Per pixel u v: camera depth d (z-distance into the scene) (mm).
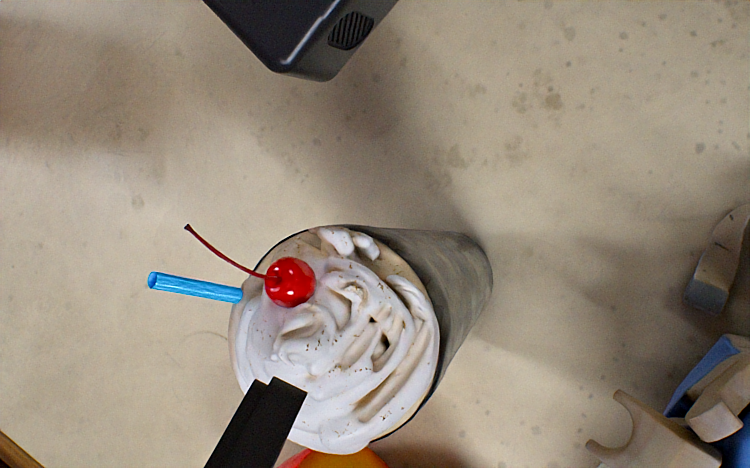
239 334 326
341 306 310
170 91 555
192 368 565
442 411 505
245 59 534
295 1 281
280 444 99
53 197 594
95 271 587
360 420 308
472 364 497
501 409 492
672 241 453
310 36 282
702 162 444
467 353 497
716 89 439
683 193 449
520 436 490
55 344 604
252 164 537
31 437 618
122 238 577
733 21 434
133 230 573
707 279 442
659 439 346
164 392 574
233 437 99
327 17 279
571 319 474
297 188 528
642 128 454
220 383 558
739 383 348
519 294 484
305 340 292
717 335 448
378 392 311
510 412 491
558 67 467
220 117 543
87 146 581
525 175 477
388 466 516
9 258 612
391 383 311
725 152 440
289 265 306
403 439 515
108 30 568
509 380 490
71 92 582
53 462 612
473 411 499
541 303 480
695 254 449
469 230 491
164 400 574
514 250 483
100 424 595
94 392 595
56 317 601
